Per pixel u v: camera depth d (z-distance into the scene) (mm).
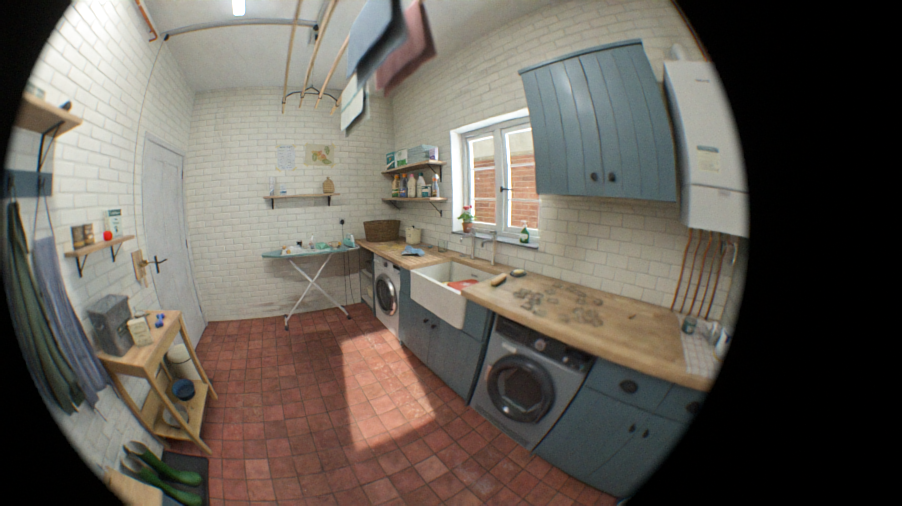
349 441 881
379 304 2272
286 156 2339
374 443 869
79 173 324
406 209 2766
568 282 985
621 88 379
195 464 381
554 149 814
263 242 2332
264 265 2354
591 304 682
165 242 1364
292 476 565
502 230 1659
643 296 487
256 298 2334
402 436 914
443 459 696
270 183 2204
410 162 2249
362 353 1828
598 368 395
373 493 506
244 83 1928
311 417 1055
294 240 2484
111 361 315
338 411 1135
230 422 838
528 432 611
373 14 524
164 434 393
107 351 331
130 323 490
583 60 503
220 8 740
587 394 395
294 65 1800
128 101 622
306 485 520
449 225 2065
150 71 751
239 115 2035
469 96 1618
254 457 626
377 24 513
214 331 1894
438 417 1038
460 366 1152
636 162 417
